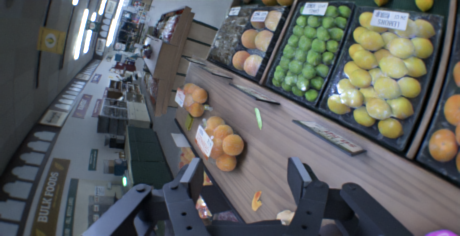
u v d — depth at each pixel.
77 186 2.799
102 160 3.920
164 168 3.762
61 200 2.358
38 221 1.724
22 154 2.621
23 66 2.699
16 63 2.379
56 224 1.891
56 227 1.846
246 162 0.645
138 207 0.078
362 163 0.345
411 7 0.419
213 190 0.715
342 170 0.378
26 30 2.499
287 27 0.775
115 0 12.486
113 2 12.421
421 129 0.321
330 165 0.405
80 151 3.802
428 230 0.195
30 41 2.797
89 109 5.869
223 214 0.836
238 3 1.249
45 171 2.679
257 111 0.643
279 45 0.784
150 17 12.083
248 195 0.605
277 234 0.063
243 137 0.682
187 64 2.531
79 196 2.626
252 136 0.645
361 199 0.075
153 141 4.615
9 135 2.297
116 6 13.028
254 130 0.642
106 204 2.571
